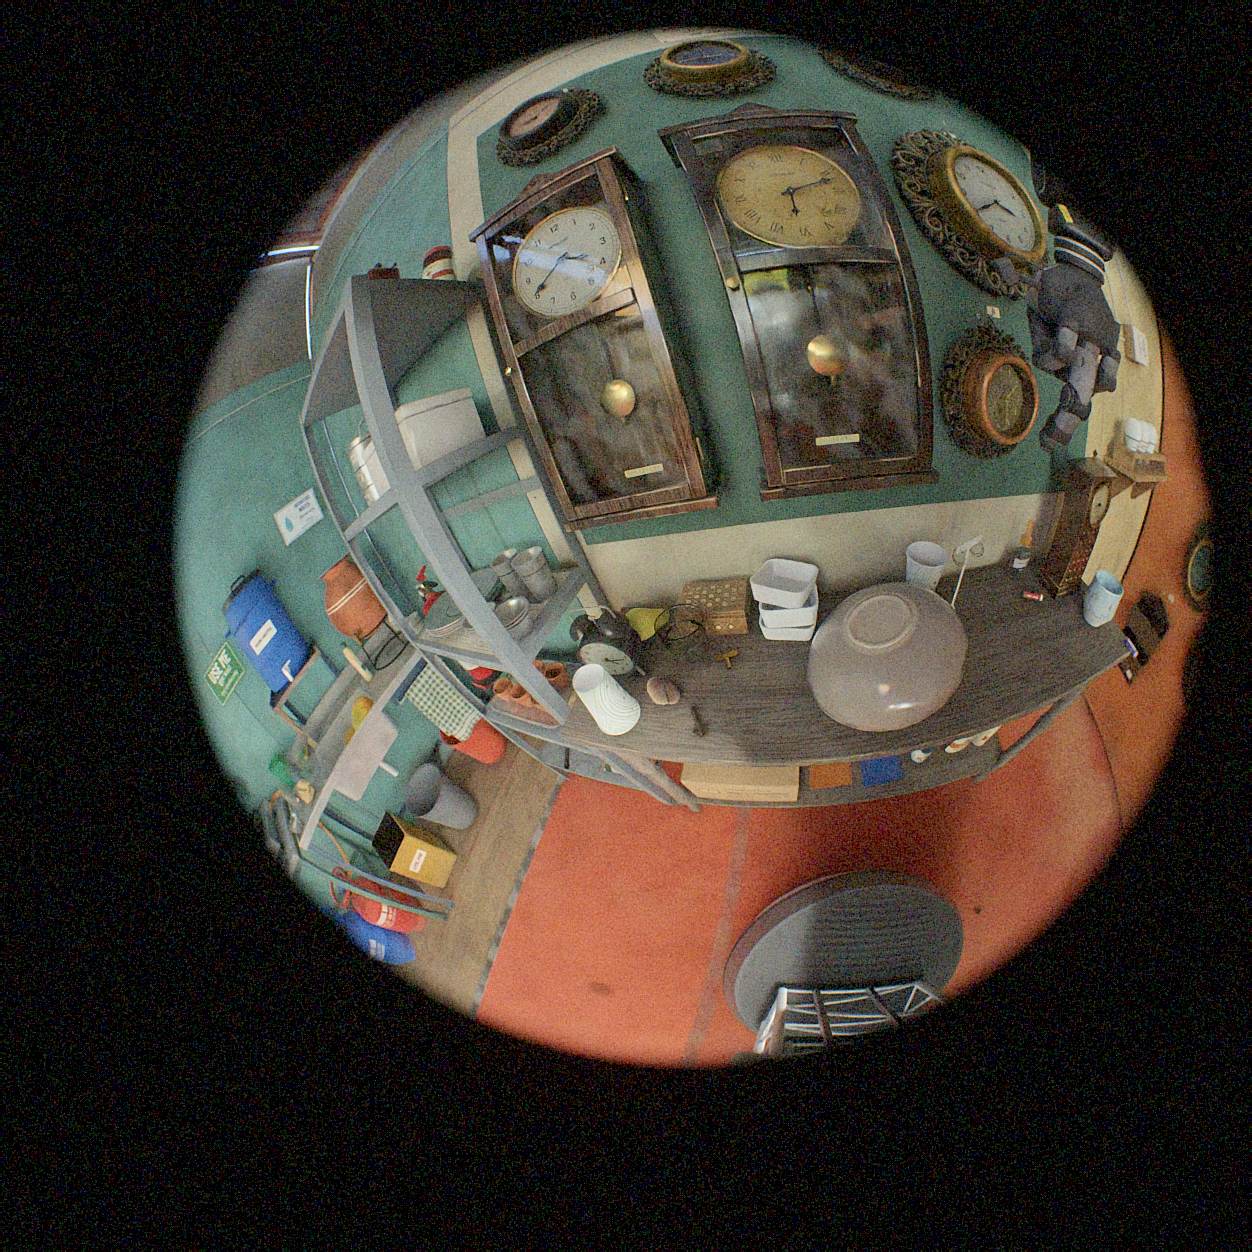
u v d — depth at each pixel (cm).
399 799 68.0
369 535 93.2
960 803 51.4
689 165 16.1
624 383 41.5
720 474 48.6
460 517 69.8
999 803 41.7
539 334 31.5
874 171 11.6
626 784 79.6
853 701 31.5
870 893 29.9
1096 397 18.7
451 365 46.3
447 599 66.8
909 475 33.7
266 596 28.6
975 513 43.8
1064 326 6.7
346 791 30.6
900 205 18.1
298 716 34.9
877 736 31.3
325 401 27.1
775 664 47.4
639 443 48.3
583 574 65.0
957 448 38.0
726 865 63.3
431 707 73.9
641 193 25.1
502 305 29.2
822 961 17.2
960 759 54.0
